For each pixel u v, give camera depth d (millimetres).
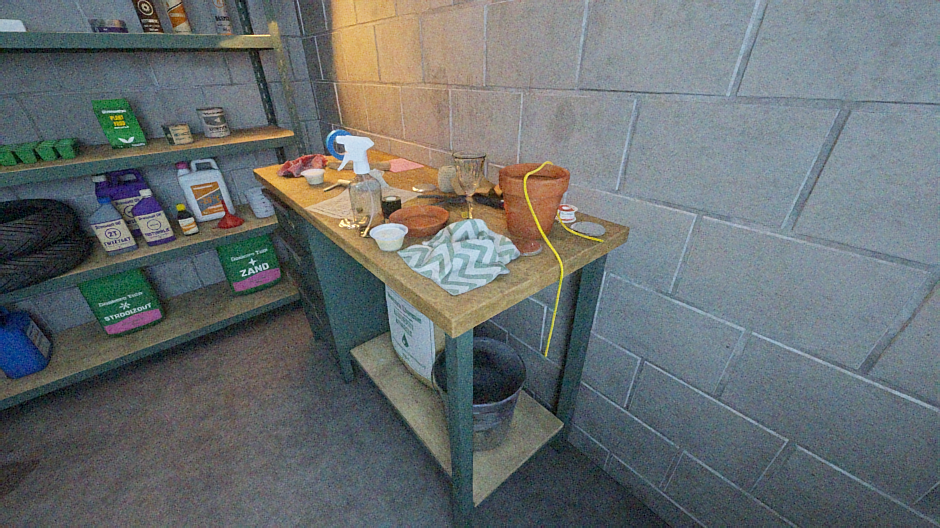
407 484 1217
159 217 1593
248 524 1123
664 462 1024
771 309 699
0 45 1110
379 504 1164
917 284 543
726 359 796
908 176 515
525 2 880
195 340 1892
